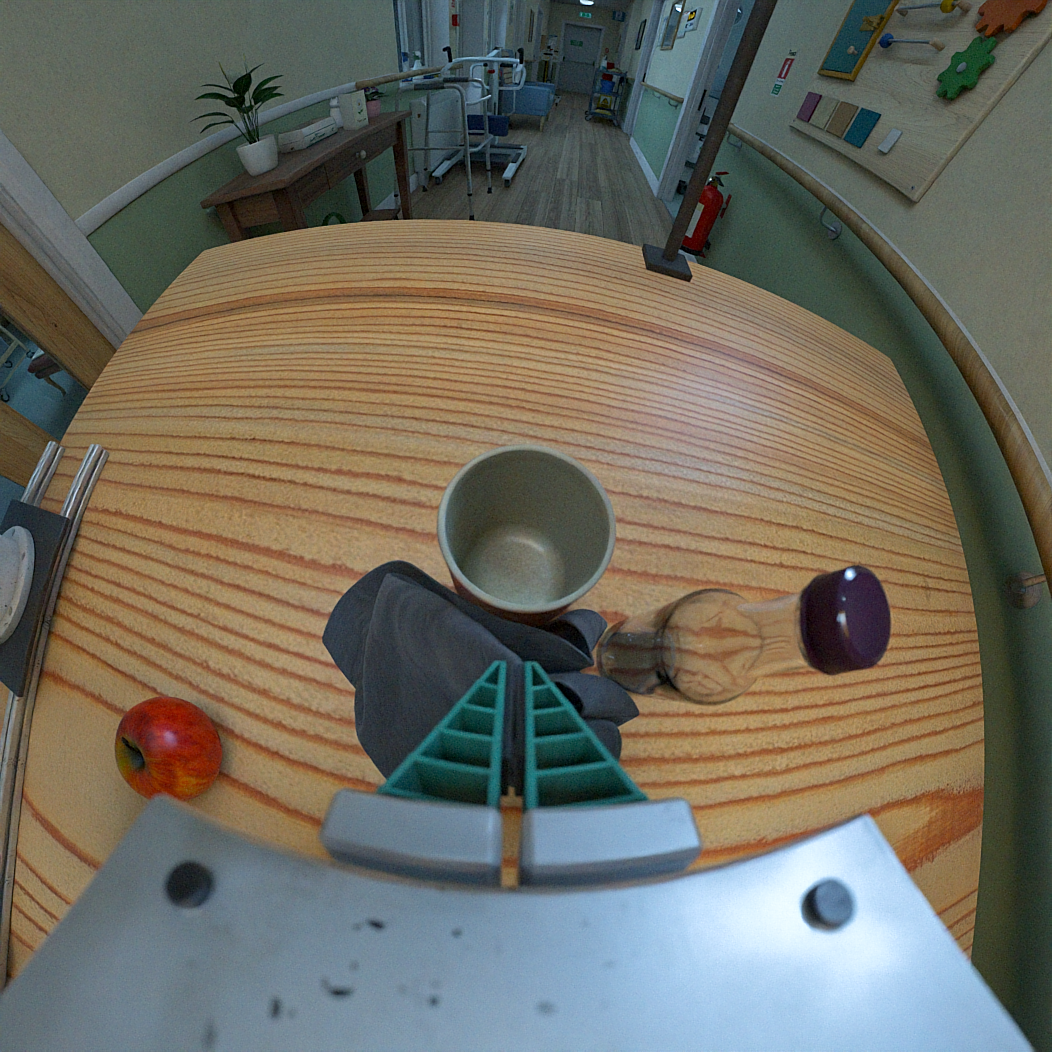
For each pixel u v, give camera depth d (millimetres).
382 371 287
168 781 119
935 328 335
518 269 353
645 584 238
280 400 273
